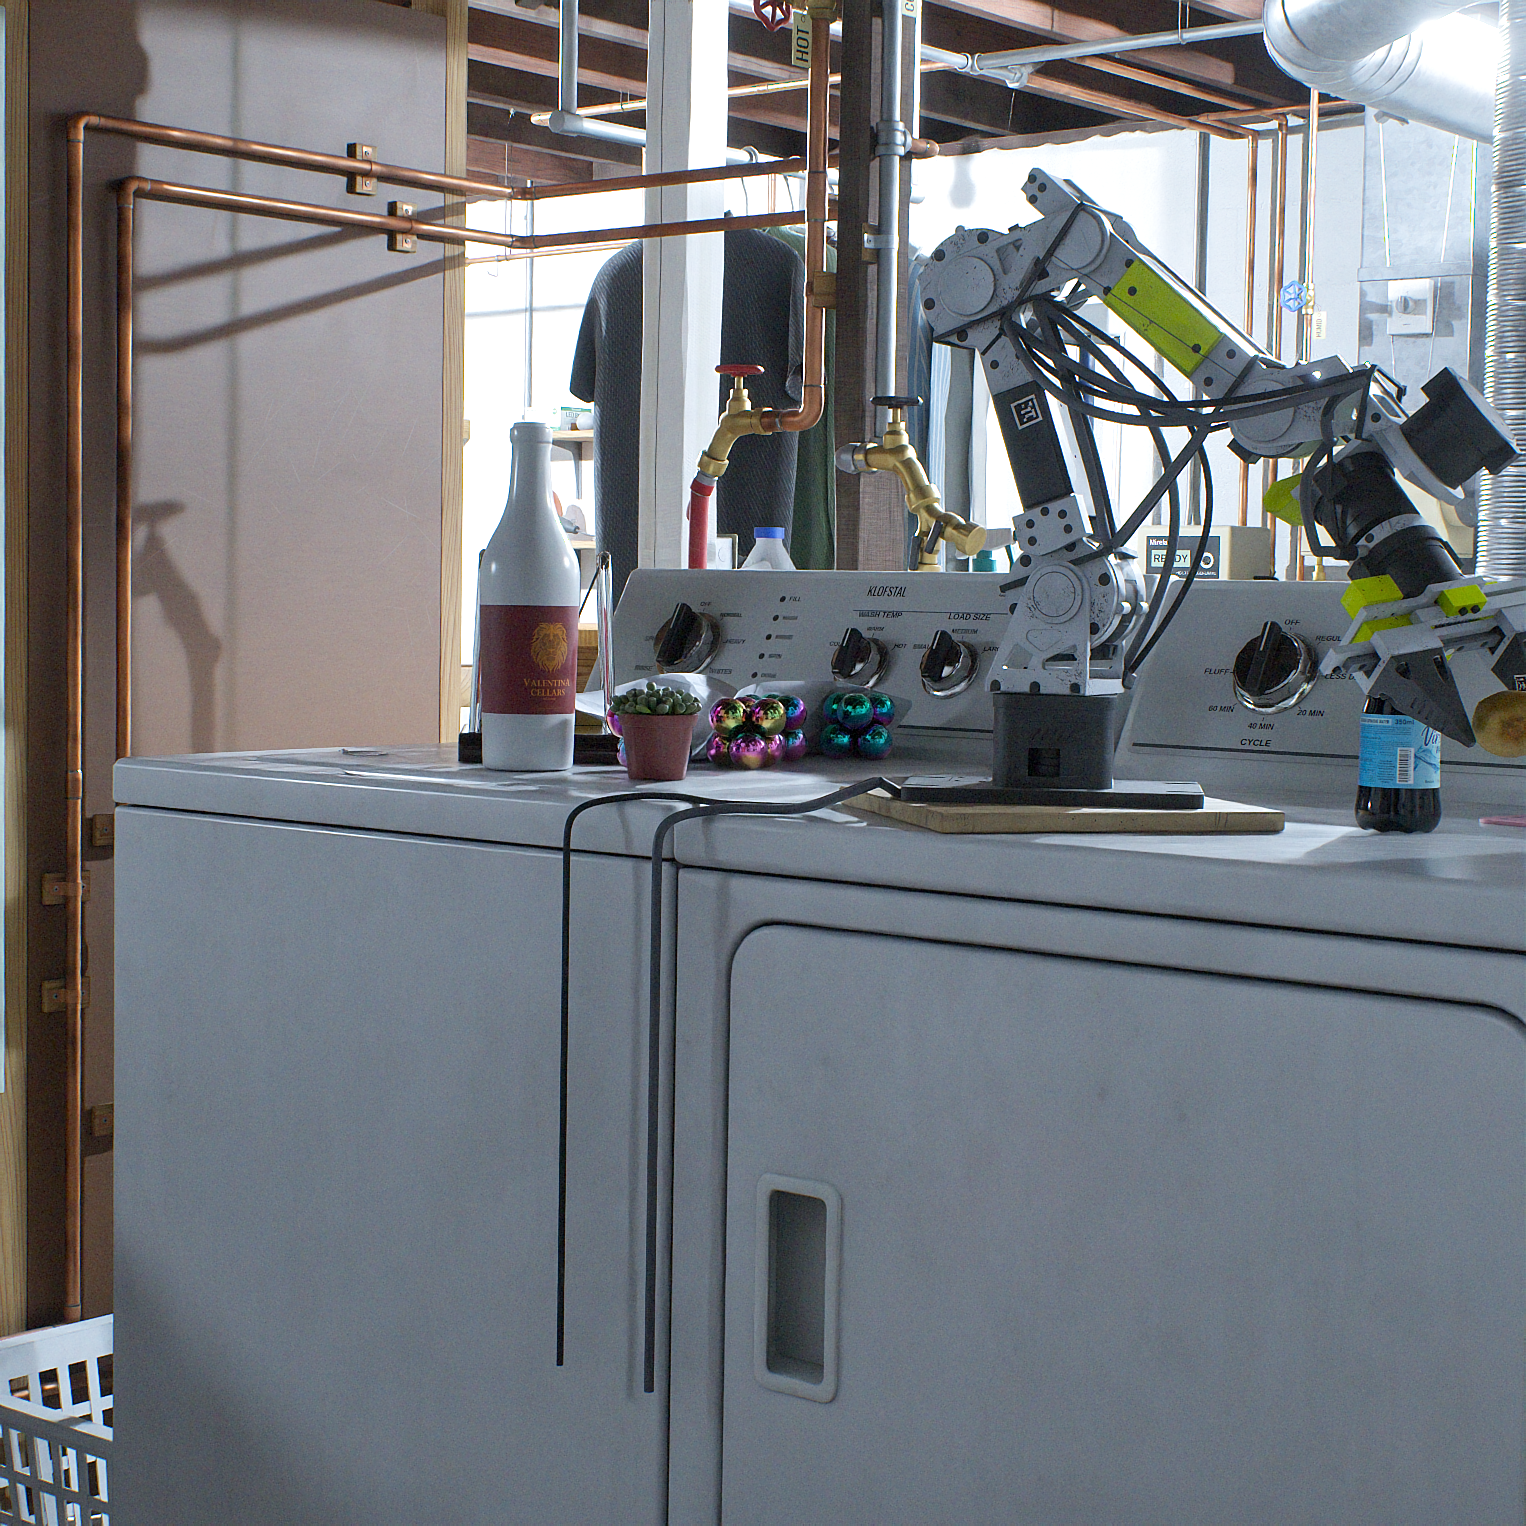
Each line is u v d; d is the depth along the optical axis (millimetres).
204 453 3089
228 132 3091
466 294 8499
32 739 2932
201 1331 2344
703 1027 1968
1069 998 1764
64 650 2957
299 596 3206
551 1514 2084
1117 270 1900
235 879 2294
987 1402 1817
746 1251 1946
